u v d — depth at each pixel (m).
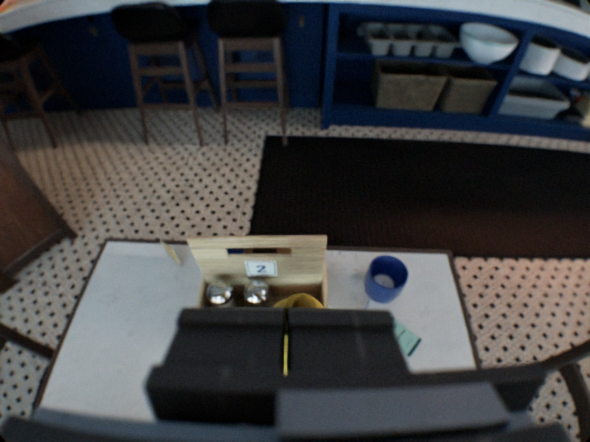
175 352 0.065
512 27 1.487
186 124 2.146
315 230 1.551
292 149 1.953
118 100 2.250
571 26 1.386
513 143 2.014
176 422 0.058
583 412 0.513
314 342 0.069
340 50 1.744
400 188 1.732
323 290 0.479
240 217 1.615
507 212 1.619
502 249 1.470
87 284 0.553
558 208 1.636
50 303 1.304
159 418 0.057
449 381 0.055
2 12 1.463
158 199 1.699
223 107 1.843
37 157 1.964
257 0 1.400
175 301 0.534
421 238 1.517
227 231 1.558
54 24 1.787
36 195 1.262
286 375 0.057
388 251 0.597
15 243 1.283
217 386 0.054
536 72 1.687
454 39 1.662
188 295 0.541
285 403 0.051
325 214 1.617
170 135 2.069
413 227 1.560
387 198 1.685
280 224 1.577
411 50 1.741
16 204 1.214
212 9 1.446
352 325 0.072
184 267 0.576
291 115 2.202
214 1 1.414
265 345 0.068
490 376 0.056
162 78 2.114
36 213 1.307
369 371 0.062
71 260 1.450
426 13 1.489
